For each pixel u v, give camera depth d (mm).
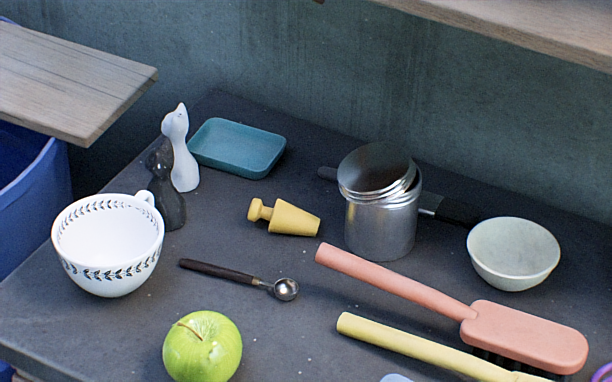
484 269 1370
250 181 1544
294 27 1571
